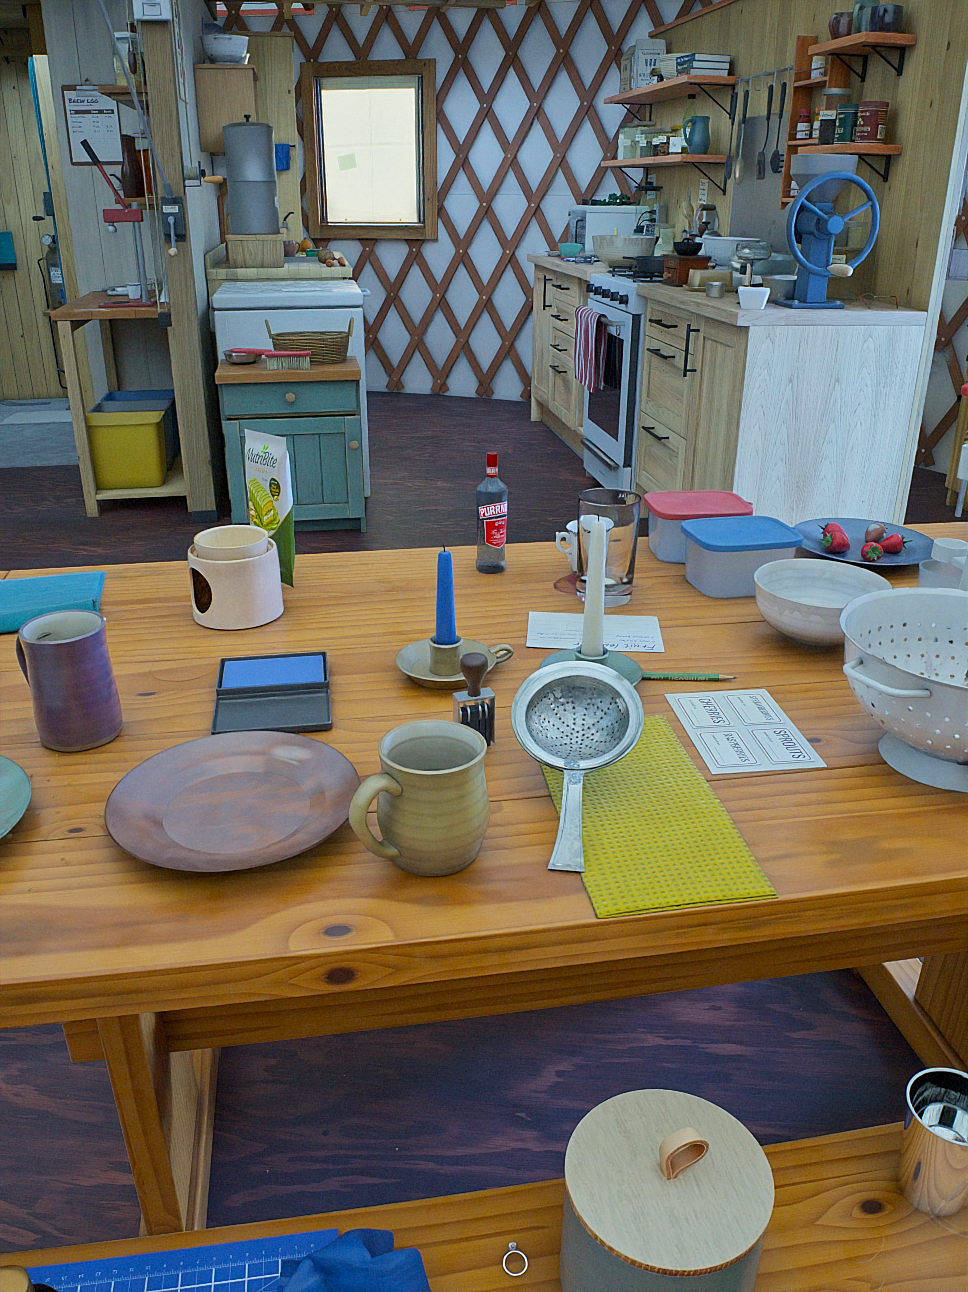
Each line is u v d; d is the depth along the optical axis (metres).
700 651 1.093
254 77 4.524
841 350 2.921
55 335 6.157
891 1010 1.574
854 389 2.978
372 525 3.927
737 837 0.774
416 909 0.701
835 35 3.068
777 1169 0.845
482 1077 1.492
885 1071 1.499
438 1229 0.795
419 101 5.734
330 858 0.753
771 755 0.890
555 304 4.958
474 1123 1.416
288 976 0.665
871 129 2.952
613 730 0.832
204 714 0.957
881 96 3.052
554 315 4.841
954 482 4.149
